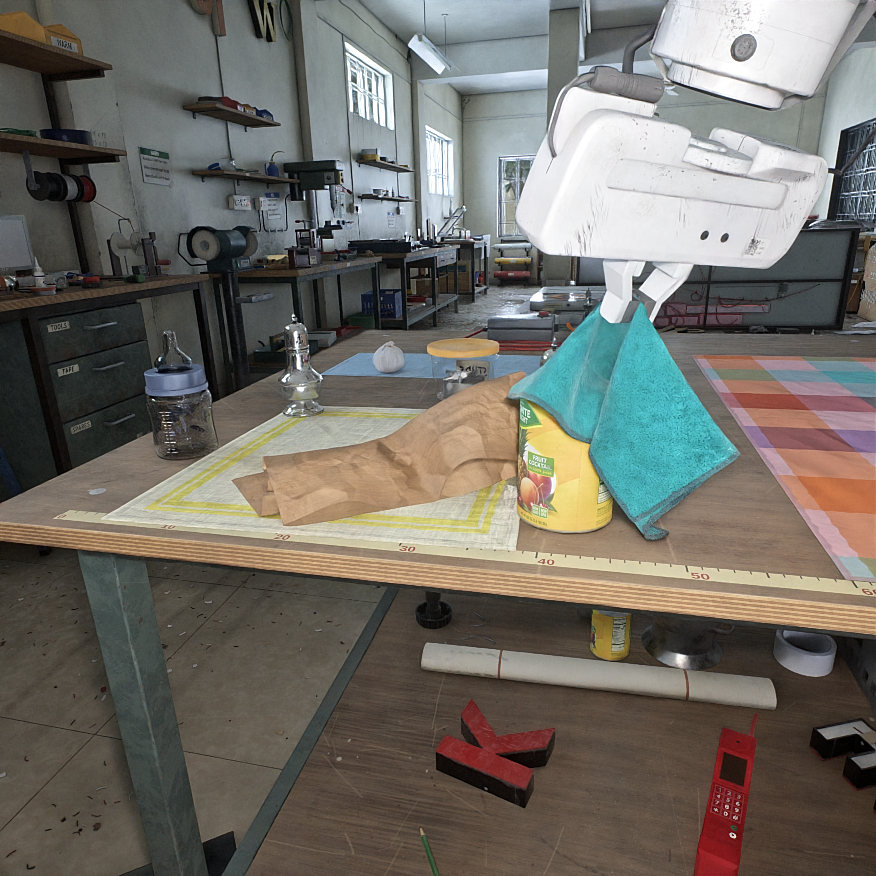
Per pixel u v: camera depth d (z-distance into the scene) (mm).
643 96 325
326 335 4572
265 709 1422
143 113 3243
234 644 1649
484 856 853
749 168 353
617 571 422
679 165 344
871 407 758
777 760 990
